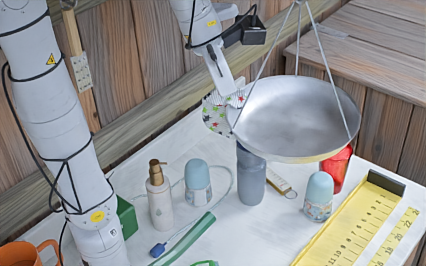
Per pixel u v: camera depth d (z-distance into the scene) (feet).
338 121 3.560
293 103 3.765
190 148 4.868
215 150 4.836
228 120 3.405
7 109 3.310
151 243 4.016
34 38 2.213
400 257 3.846
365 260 3.834
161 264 2.957
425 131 5.047
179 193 4.421
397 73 5.183
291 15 5.495
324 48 5.600
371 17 6.120
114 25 3.750
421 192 4.346
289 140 3.447
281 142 3.434
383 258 3.841
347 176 4.519
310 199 4.003
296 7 5.560
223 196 4.378
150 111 4.271
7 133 3.382
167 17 4.160
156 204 3.893
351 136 3.290
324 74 5.532
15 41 2.163
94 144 3.911
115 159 4.162
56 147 2.585
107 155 4.067
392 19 6.066
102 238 3.196
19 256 3.447
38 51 2.256
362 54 5.482
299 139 3.452
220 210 4.258
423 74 5.155
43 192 3.685
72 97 2.523
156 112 4.339
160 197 3.846
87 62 3.366
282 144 3.418
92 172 2.801
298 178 4.518
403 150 5.343
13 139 3.439
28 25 2.158
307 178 4.514
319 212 4.038
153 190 3.798
